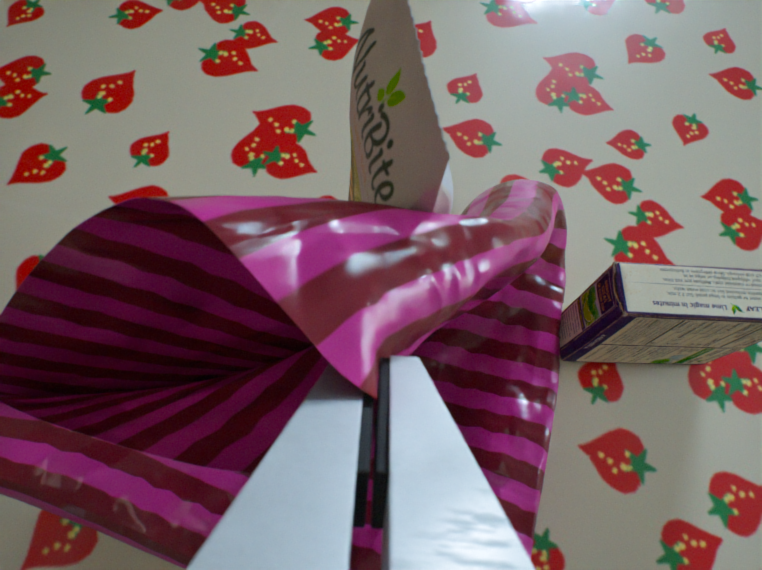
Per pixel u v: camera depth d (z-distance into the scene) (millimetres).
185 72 352
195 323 170
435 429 84
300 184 322
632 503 260
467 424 259
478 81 366
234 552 59
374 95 140
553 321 279
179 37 365
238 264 144
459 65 371
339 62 365
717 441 275
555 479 262
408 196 125
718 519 259
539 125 354
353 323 93
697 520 258
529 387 263
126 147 325
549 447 268
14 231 297
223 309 162
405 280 103
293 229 99
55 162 317
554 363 270
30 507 242
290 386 151
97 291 149
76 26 363
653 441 273
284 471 72
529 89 366
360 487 77
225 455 120
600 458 268
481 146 343
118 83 345
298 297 90
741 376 291
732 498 264
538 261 279
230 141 332
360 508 79
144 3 376
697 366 291
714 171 348
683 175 345
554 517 255
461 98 359
